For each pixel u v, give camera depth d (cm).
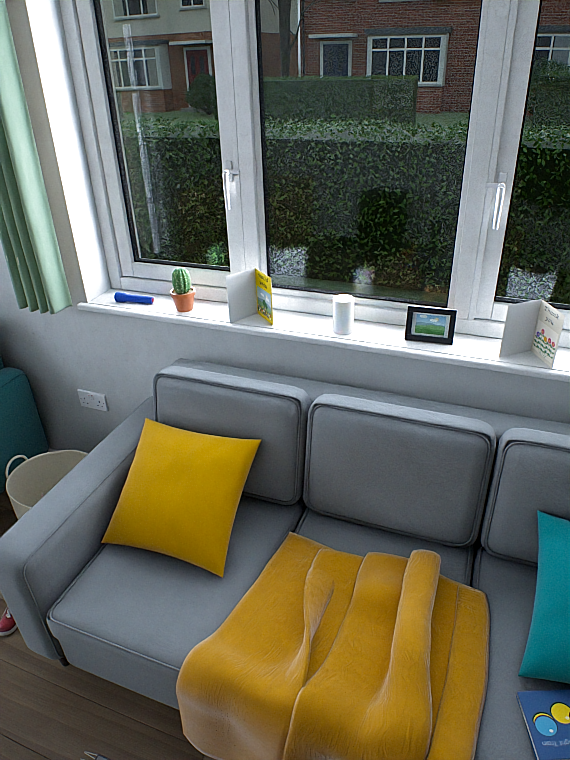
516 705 121.5
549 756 110.2
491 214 158.2
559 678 122.0
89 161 196.4
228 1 153.8
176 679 135.1
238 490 163.3
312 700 119.3
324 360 184.2
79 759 152.7
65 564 157.0
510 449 146.2
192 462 164.9
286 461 172.2
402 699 117.7
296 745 117.6
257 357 193.6
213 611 147.3
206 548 156.0
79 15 172.3
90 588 154.7
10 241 191.2
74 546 159.6
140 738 157.9
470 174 153.8
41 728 160.3
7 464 217.4
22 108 167.8
